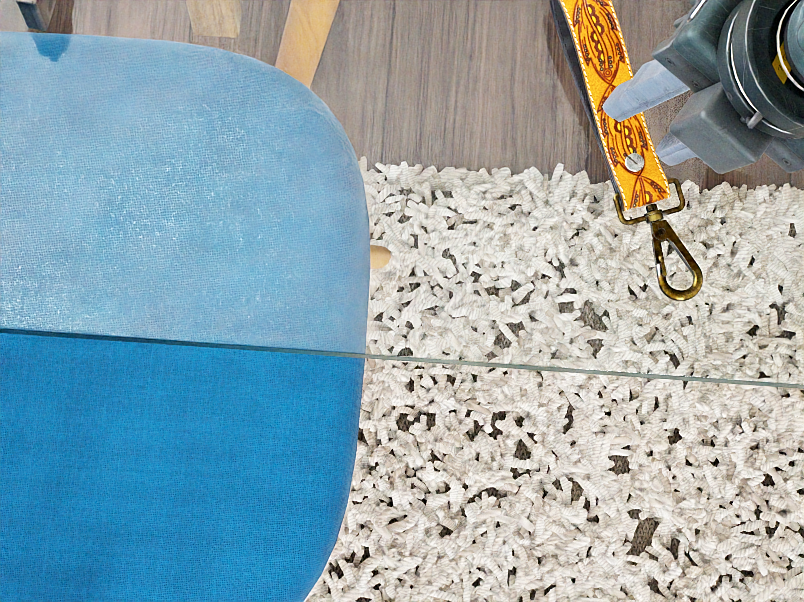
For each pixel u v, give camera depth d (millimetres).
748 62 717
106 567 1152
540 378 1648
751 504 1610
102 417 1175
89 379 1181
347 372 1188
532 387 1642
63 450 1170
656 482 1618
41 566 1153
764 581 1596
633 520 1612
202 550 1153
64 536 1157
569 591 1596
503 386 1645
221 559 1152
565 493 1622
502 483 1621
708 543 1603
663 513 1612
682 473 1625
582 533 1609
